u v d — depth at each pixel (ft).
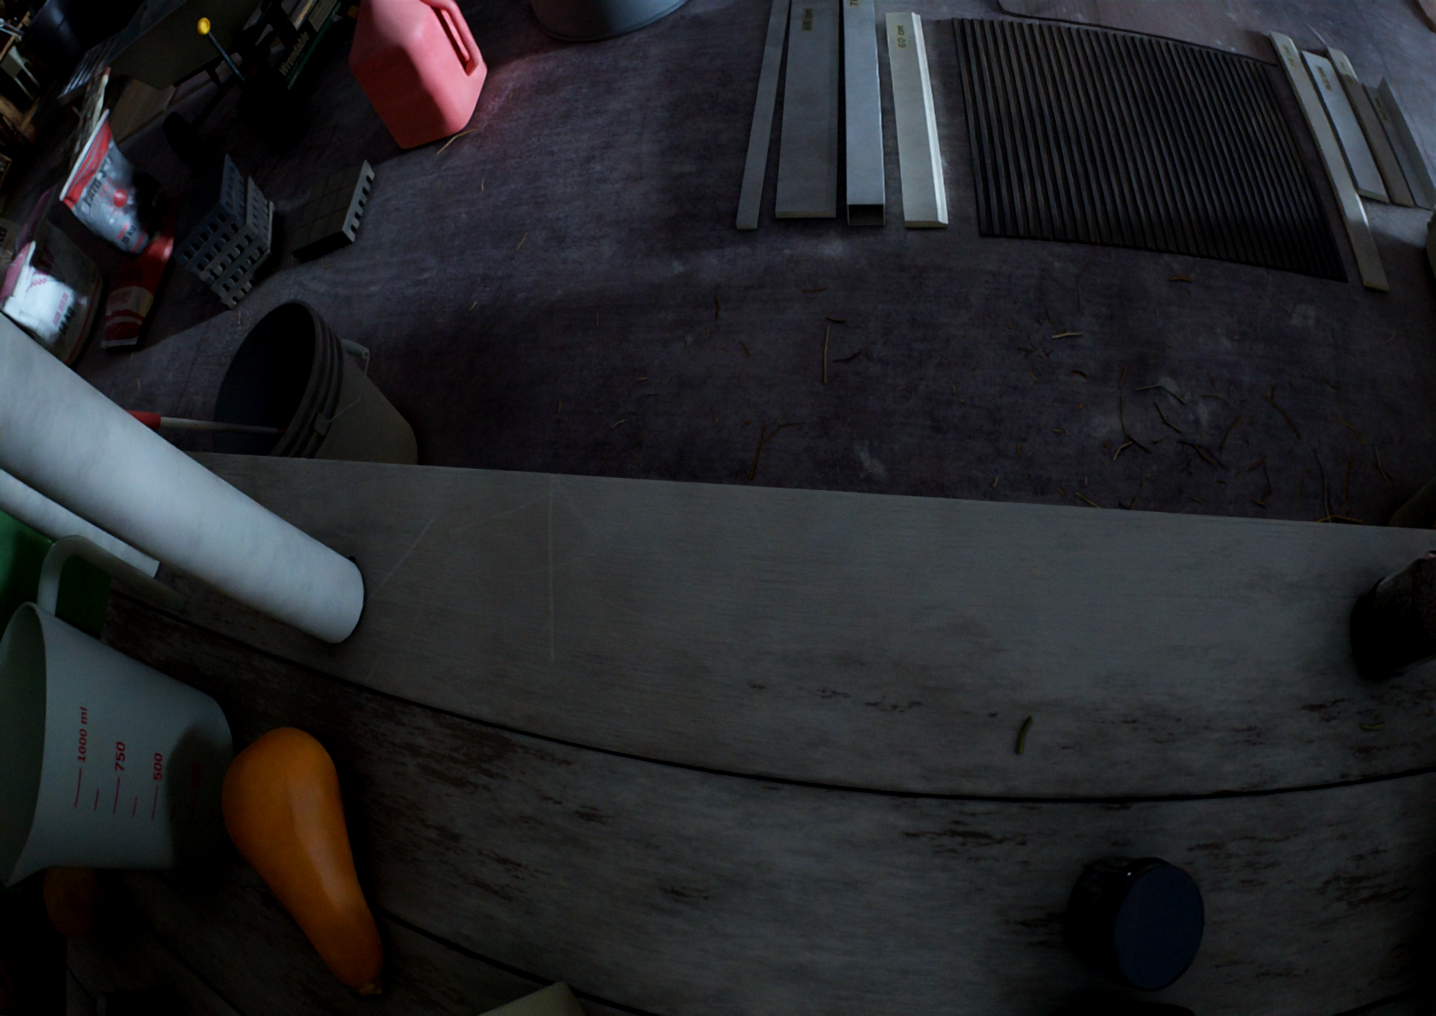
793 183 4.455
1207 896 0.708
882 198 4.124
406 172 5.575
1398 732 0.676
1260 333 3.485
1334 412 3.200
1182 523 0.881
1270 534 0.838
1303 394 3.293
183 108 8.252
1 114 11.311
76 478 0.556
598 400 4.278
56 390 0.516
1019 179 4.190
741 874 0.870
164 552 0.717
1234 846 0.719
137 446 0.648
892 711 0.898
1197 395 3.471
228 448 3.501
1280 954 0.643
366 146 5.926
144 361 5.959
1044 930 0.758
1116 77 4.345
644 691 0.977
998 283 3.977
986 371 3.811
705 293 4.373
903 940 0.797
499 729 1.007
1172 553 0.872
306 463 1.268
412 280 5.051
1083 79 4.386
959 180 4.283
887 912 0.814
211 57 5.545
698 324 4.306
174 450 0.731
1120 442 3.501
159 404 5.583
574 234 4.793
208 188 5.006
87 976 0.982
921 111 4.468
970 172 4.289
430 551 1.129
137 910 1.018
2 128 12.536
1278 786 0.724
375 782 1.015
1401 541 0.762
